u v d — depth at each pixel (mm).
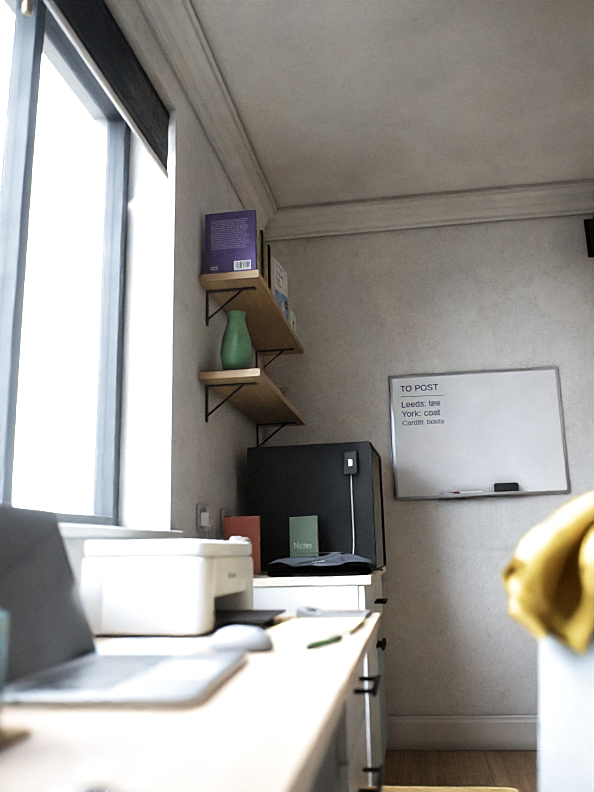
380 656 2838
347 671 878
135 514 2129
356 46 2487
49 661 862
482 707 3131
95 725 628
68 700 695
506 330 3468
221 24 2362
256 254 2588
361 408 3496
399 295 3587
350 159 3227
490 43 2484
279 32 2408
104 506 2102
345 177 3385
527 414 3357
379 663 2746
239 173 3191
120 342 2229
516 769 2793
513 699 3119
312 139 3060
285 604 2213
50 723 638
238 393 2722
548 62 2589
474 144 3127
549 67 2617
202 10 2296
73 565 1496
